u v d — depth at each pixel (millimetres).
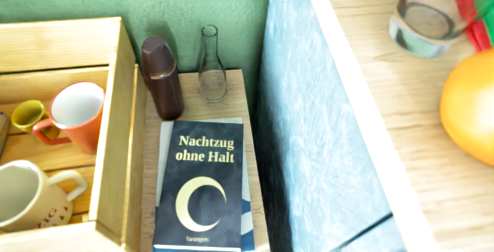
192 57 593
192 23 526
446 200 152
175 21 517
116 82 386
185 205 418
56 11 471
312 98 321
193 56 591
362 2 238
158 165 470
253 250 409
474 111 142
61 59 476
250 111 779
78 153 493
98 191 298
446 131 175
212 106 568
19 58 461
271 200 614
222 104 571
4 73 558
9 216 400
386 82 193
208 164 453
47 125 431
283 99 448
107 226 309
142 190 471
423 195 153
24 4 454
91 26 435
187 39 554
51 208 385
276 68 479
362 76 195
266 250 434
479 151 148
